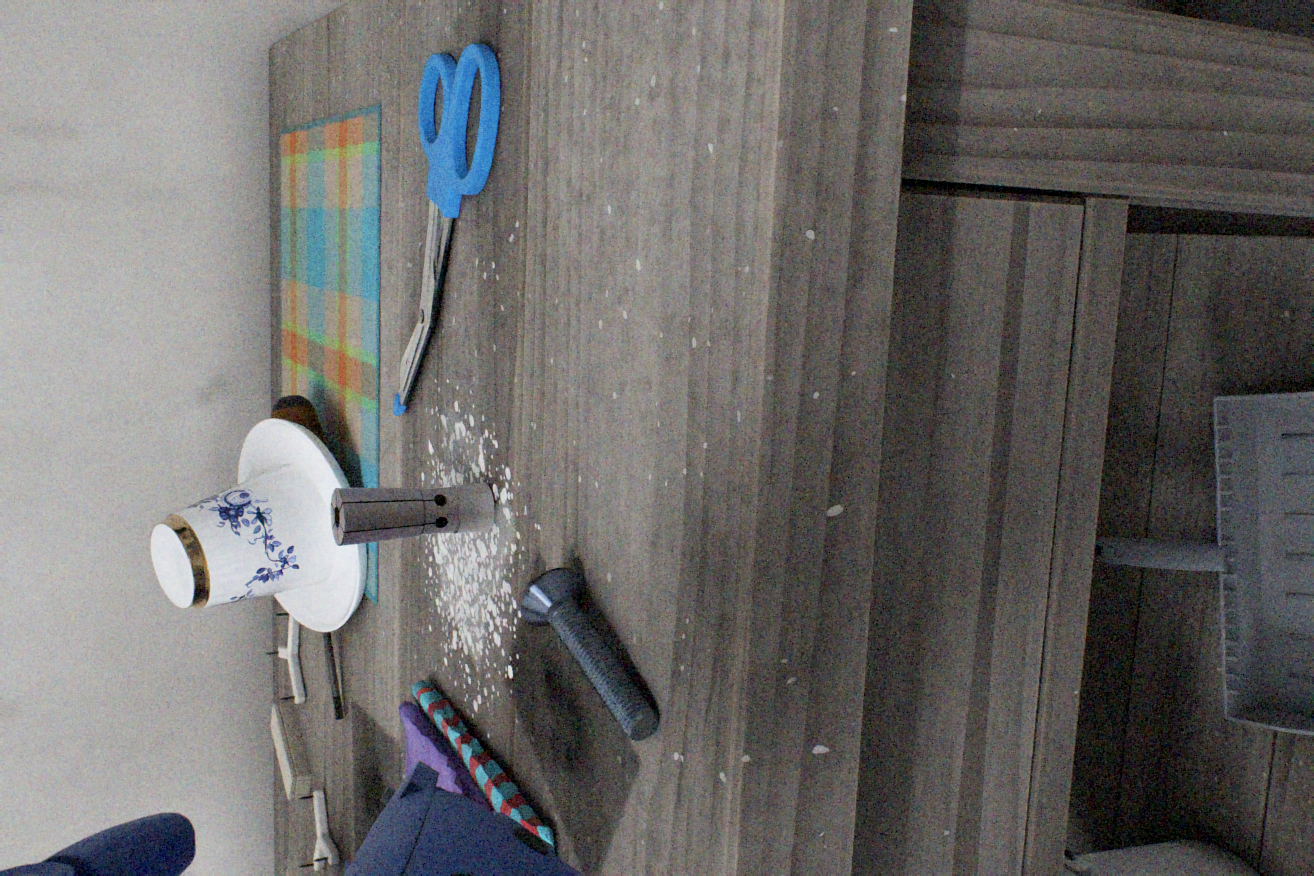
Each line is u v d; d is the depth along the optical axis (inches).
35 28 31.94
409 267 23.65
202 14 33.68
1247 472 39.06
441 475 22.22
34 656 34.30
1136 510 43.66
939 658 16.97
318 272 30.00
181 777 36.66
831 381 13.54
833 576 13.98
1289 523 38.36
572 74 16.84
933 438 16.31
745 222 13.15
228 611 36.52
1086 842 46.25
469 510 19.68
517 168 18.69
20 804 34.74
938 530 16.60
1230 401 38.73
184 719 36.43
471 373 20.82
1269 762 39.50
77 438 33.93
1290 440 38.23
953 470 16.55
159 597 35.57
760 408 13.19
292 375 33.02
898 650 16.61
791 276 13.10
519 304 18.84
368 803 27.59
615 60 15.69
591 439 16.74
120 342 34.04
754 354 13.13
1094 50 16.31
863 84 13.13
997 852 18.09
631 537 15.79
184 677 36.24
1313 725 36.94
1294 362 38.16
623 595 16.05
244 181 34.84
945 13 15.14
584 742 17.31
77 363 33.63
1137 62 16.69
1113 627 44.75
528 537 18.85
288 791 33.06
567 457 17.46
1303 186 18.60
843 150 13.14
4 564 33.59
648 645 15.49
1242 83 17.66
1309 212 20.16
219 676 36.70
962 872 17.83
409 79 23.21
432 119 21.93
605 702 15.49
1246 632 38.97
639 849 15.92
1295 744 38.60
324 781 31.68
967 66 15.41
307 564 27.07
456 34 20.85
